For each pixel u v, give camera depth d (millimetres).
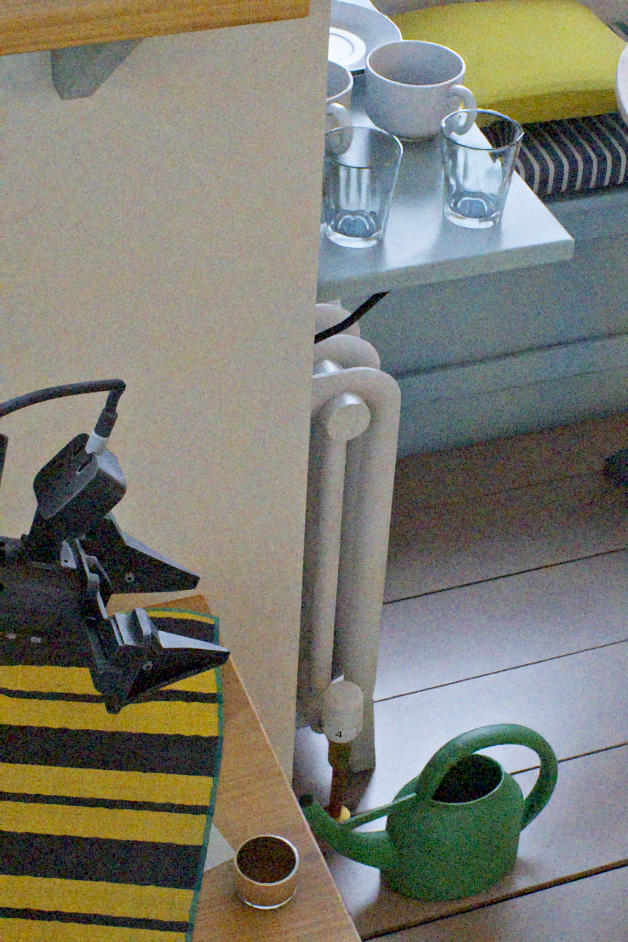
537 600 2527
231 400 1503
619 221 2599
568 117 2488
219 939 1288
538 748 2079
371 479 1963
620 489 2719
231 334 1460
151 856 1339
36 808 1368
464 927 2102
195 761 1412
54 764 1402
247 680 1728
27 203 1317
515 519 2656
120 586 1174
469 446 2781
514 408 2767
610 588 2553
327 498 1962
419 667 2419
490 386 2715
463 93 1627
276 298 1453
